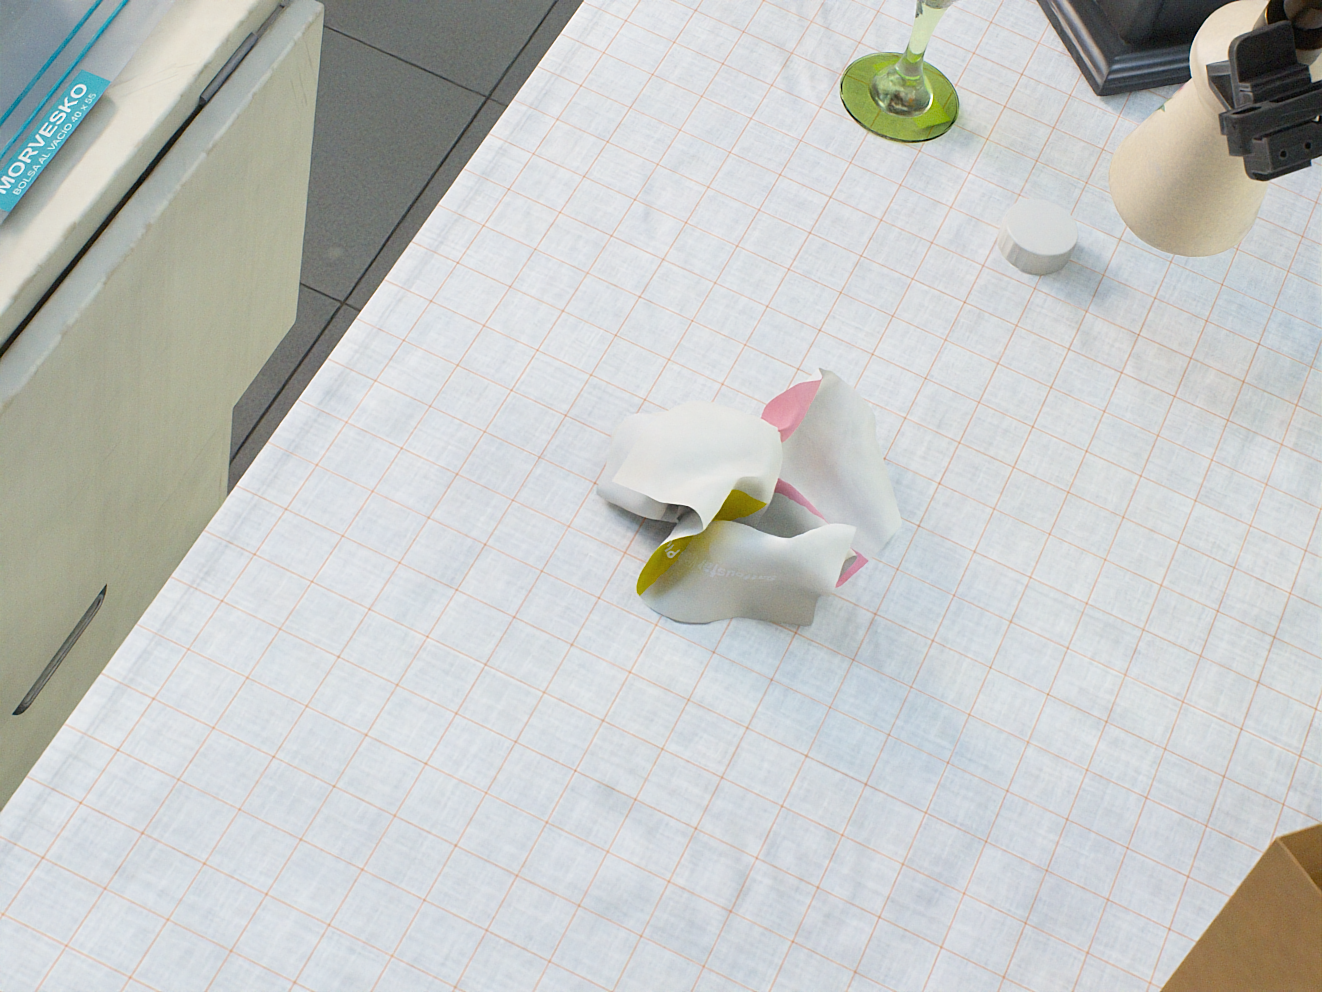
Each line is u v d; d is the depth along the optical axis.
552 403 1.250
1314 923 0.852
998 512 1.257
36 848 1.071
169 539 1.883
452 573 1.184
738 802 1.139
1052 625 1.224
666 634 1.184
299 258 1.725
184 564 1.163
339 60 2.513
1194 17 1.443
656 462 1.177
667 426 1.190
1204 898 1.151
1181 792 1.181
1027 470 1.276
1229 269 1.379
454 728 1.137
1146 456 1.294
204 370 1.635
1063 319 1.338
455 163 2.461
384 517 1.195
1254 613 1.248
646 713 1.158
